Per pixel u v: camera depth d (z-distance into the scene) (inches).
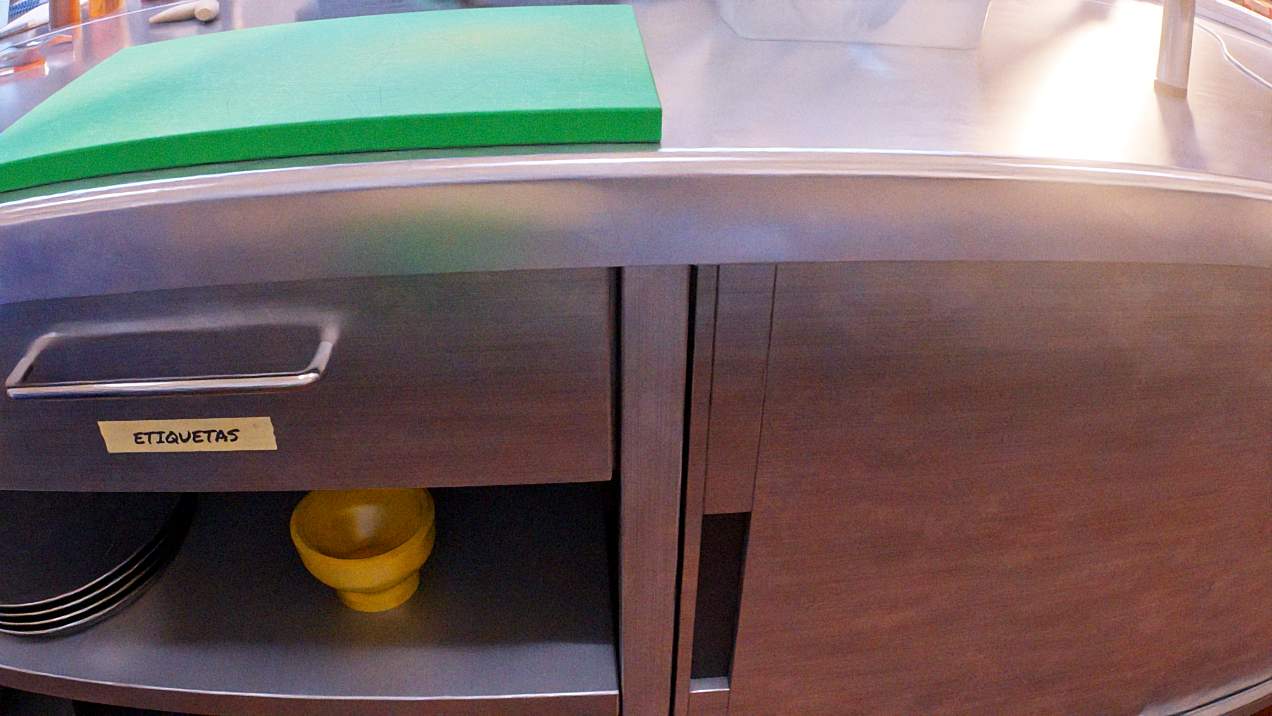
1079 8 39.89
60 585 29.34
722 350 22.21
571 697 28.81
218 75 22.03
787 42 27.22
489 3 32.72
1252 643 34.51
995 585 27.89
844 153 18.62
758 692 29.66
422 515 31.19
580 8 27.52
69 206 17.37
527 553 34.27
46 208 17.32
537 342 21.55
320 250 18.53
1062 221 19.49
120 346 20.58
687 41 26.92
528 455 23.31
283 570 33.06
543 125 18.36
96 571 30.17
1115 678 32.14
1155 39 35.53
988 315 22.27
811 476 24.61
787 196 18.75
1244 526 29.47
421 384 21.91
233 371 21.27
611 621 31.49
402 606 31.82
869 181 18.69
